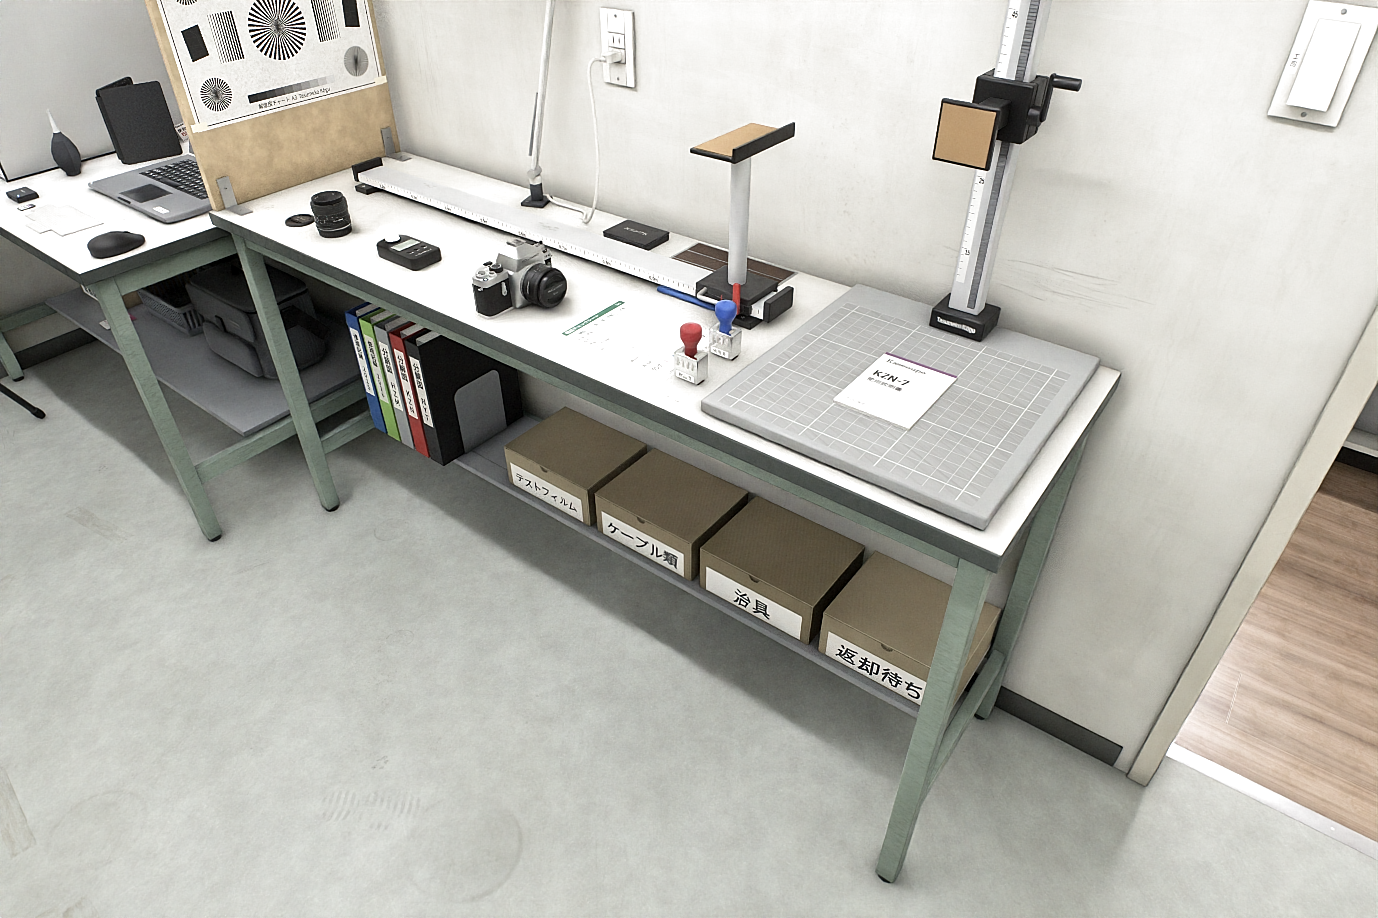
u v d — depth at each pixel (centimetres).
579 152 163.8
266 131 168.4
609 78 149.9
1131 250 112.0
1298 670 174.1
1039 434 103.6
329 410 218.5
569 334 127.3
